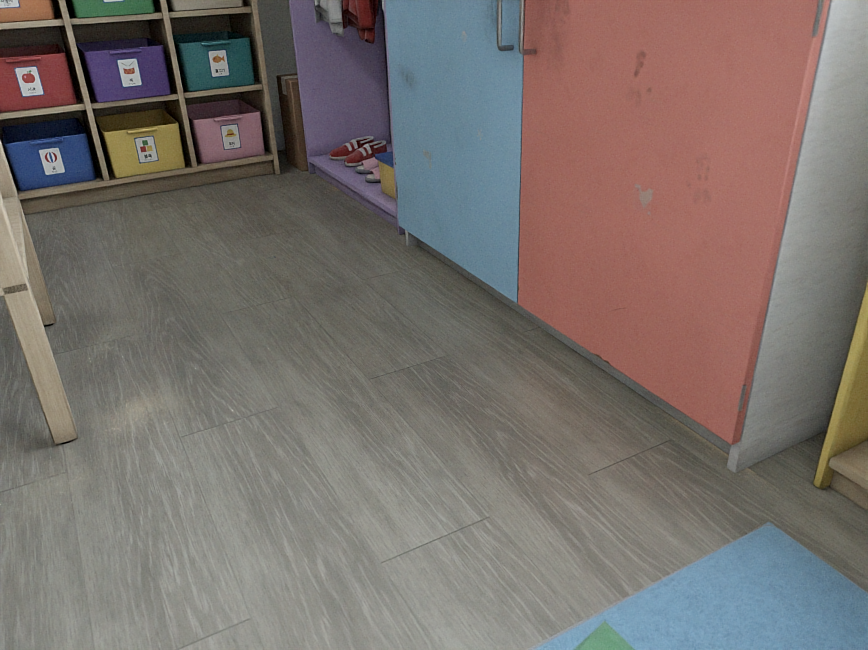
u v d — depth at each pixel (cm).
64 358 158.0
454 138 167.0
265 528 110.2
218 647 91.7
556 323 149.3
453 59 158.7
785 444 122.6
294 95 269.7
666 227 115.1
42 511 114.9
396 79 185.4
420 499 115.0
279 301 180.3
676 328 118.9
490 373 147.7
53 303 183.0
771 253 99.4
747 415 112.9
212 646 91.8
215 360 155.4
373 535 108.3
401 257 203.3
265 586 100.2
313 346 159.7
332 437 130.0
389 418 134.7
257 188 265.0
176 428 133.8
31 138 264.2
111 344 163.0
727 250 105.6
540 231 146.1
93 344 163.3
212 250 212.0
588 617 93.5
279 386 145.6
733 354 109.5
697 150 105.8
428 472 120.7
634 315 127.3
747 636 90.0
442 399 139.8
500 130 149.6
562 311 146.4
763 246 99.9
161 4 238.1
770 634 90.1
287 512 113.2
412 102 180.9
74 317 175.6
